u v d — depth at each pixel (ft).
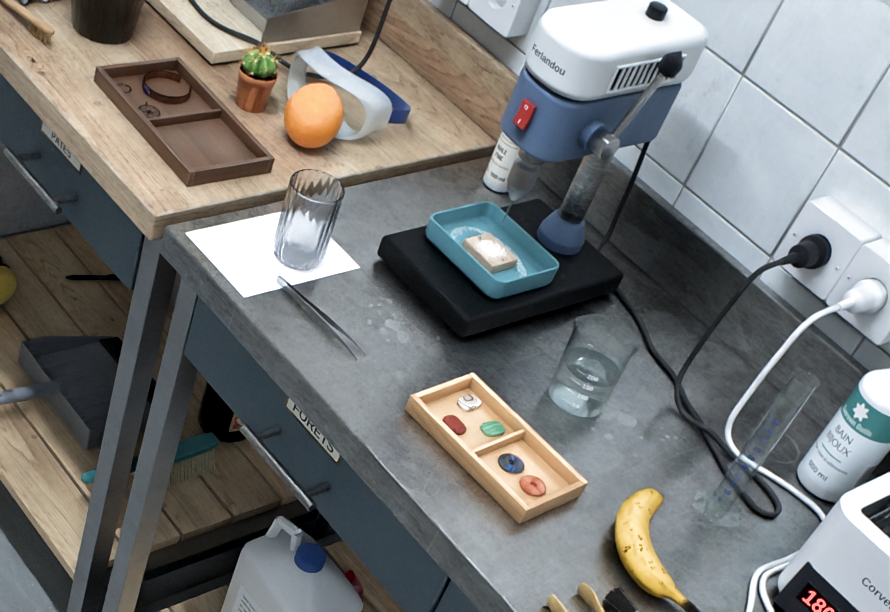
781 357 5.627
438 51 6.588
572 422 5.243
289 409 5.340
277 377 5.175
